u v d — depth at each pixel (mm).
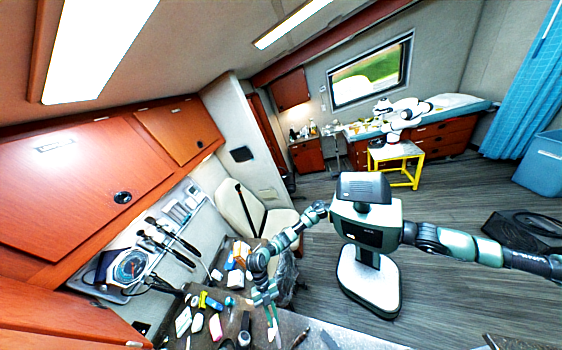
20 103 369
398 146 1560
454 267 1108
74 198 499
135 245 805
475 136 1773
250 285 1012
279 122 2785
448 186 1605
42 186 446
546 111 1139
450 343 870
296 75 1977
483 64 1531
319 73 2133
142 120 751
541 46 1025
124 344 296
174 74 663
